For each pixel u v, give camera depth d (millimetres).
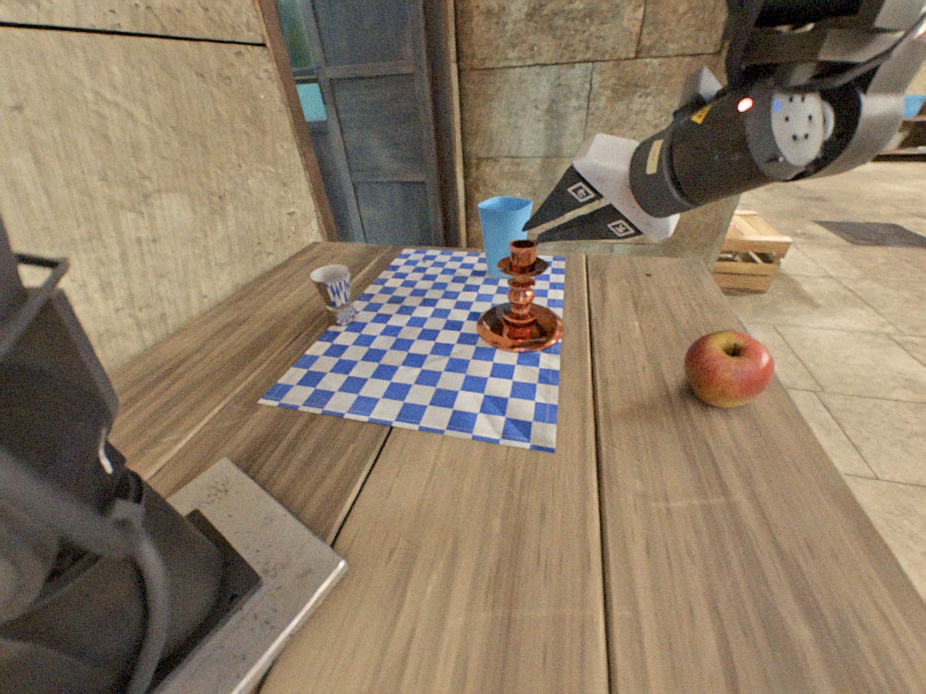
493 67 1471
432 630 189
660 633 183
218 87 495
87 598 136
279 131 606
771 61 176
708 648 177
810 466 253
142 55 404
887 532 997
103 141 377
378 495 253
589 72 1408
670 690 166
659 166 235
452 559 217
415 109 1460
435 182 1608
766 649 176
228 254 535
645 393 319
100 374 155
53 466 122
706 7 1226
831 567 202
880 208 3106
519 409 311
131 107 397
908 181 3721
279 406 329
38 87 328
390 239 1843
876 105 196
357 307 468
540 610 194
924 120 4001
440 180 1636
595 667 174
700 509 233
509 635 186
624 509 236
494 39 1413
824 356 1602
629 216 303
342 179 1698
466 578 208
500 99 1529
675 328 396
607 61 1376
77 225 363
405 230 1794
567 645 181
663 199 246
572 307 442
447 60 1373
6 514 98
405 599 201
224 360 391
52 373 141
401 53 1357
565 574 207
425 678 174
